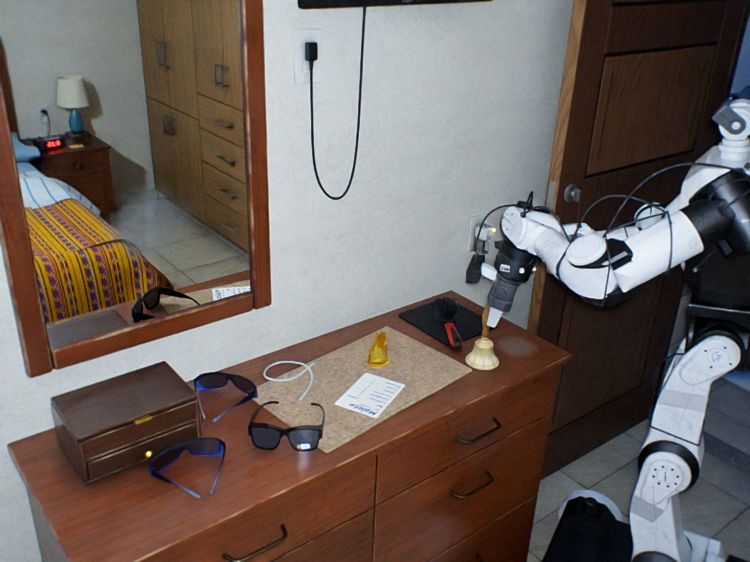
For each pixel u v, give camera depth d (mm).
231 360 1809
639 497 1885
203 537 1315
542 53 2108
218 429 1563
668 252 1384
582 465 2816
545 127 2237
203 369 1766
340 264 1919
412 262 2087
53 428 1546
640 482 1866
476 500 1897
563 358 1876
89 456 1375
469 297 2307
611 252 1405
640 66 2159
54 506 1344
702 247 1389
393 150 1890
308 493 1478
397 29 1759
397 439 1564
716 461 2866
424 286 2156
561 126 2069
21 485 1577
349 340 1915
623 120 2206
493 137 2108
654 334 2840
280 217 1745
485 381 1766
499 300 1706
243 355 1827
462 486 1830
